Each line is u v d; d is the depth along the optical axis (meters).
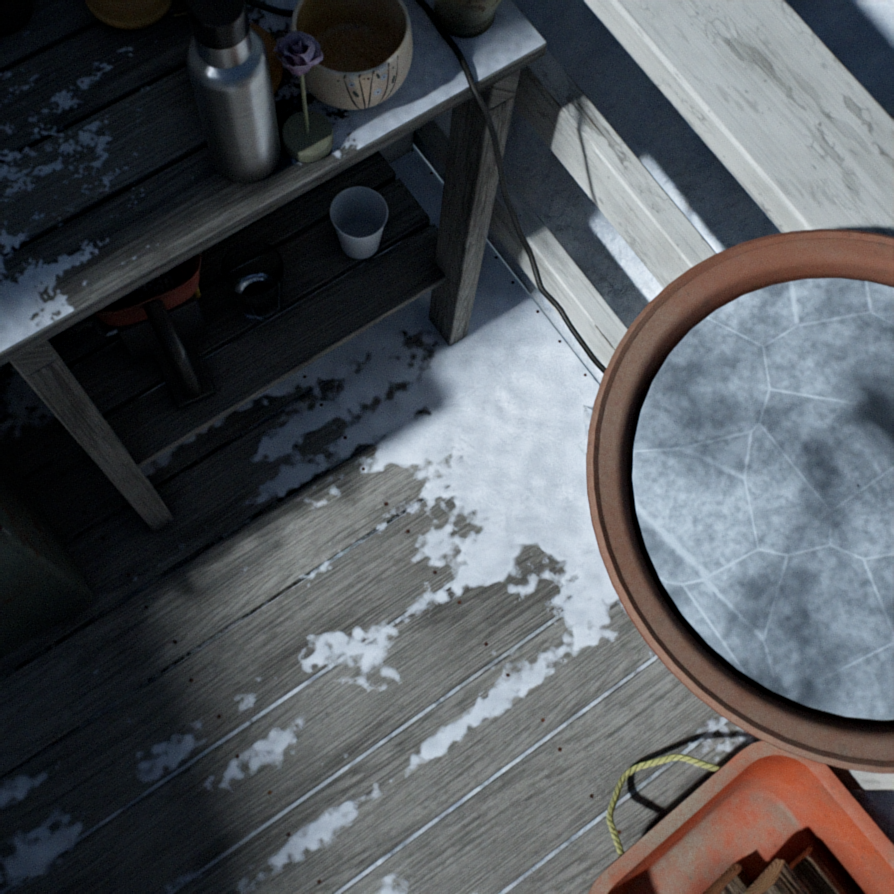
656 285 1.669
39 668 1.686
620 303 1.743
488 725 1.699
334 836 1.638
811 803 1.632
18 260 1.047
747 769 1.608
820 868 1.609
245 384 1.616
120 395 1.600
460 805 1.663
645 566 0.785
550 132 1.367
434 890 1.624
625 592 0.764
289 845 1.630
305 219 1.703
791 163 0.967
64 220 1.066
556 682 1.725
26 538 1.379
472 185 1.395
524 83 1.354
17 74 1.108
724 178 1.550
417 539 1.782
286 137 1.087
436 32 1.152
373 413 1.841
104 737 1.662
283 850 1.627
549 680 1.726
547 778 1.681
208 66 0.929
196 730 1.673
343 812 1.648
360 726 1.688
